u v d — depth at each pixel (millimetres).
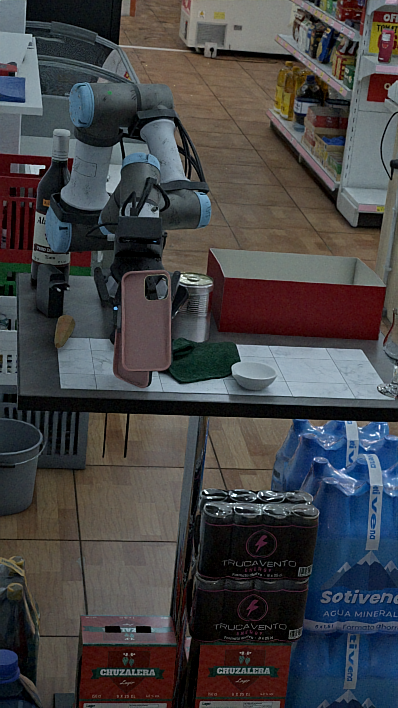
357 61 6746
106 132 2226
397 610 2602
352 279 2611
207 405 2068
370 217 6733
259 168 7791
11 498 3566
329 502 2523
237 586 2361
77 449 3857
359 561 2548
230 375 2173
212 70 11005
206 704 2445
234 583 2360
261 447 4154
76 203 2297
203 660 2415
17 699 2531
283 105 8519
